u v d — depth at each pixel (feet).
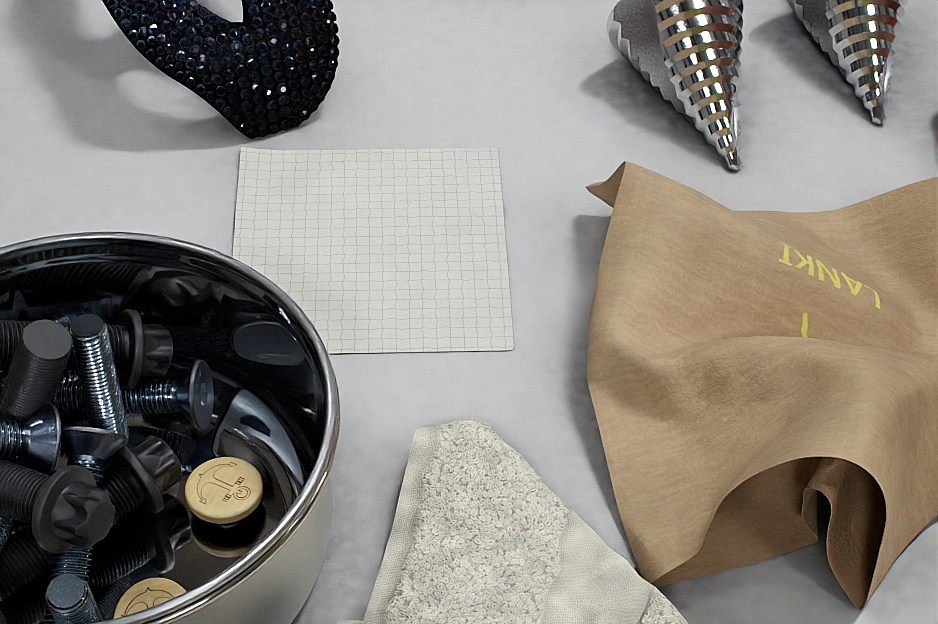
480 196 2.166
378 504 1.813
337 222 2.125
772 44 2.413
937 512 1.795
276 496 1.813
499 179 2.191
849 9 2.295
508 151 2.234
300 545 1.602
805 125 2.284
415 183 2.182
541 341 1.989
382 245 2.098
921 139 2.267
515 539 1.748
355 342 1.980
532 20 2.444
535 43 2.404
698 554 1.770
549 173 2.204
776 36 2.426
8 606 1.710
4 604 1.711
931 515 1.788
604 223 2.137
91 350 1.693
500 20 2.442
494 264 2.077
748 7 2.476
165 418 1.888
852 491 1.708
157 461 1.754
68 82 2.322
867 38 2.288
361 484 1.832
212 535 1.777
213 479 1.783
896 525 1.723
